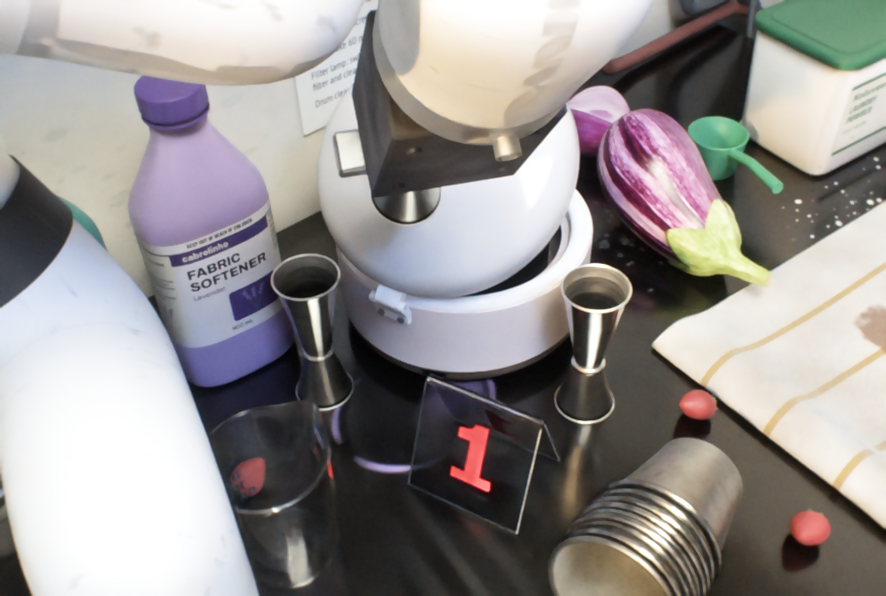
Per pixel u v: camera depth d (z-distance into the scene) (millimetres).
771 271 826
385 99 368
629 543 536
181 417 386
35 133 693
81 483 345
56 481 348
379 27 331
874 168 934
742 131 921
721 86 1049
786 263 832
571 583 588
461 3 261
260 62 241
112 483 344
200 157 638
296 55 244
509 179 642
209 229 658
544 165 642
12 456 370
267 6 226
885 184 915
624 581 605
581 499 669
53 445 359
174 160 631
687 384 742
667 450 626
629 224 837
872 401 717
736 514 656
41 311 403
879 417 706
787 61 886
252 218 676
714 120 935
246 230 678
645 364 758
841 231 860
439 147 388
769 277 773
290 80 816
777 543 639
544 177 641
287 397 745
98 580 337
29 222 389
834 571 623
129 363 393
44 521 344
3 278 390
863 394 722
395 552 643
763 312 788
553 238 798
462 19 265
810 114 890
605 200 911
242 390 752
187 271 670
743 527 649
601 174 840
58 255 404
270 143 837
